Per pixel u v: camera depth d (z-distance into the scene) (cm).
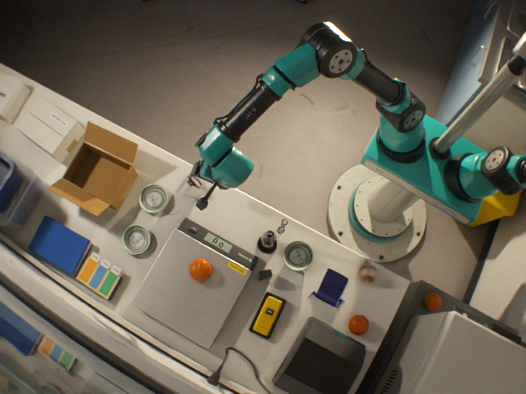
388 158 155.4
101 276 132.0
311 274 138.0
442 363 112.9
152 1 270.7
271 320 130.3
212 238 137.3
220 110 249.2
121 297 133.8
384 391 133.9
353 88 256.4
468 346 114.3
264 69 257.7
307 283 137.1
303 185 238.7
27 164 144.6
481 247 232.6
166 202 140.2
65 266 131.1
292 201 236.1
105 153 138.2
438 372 112.2
